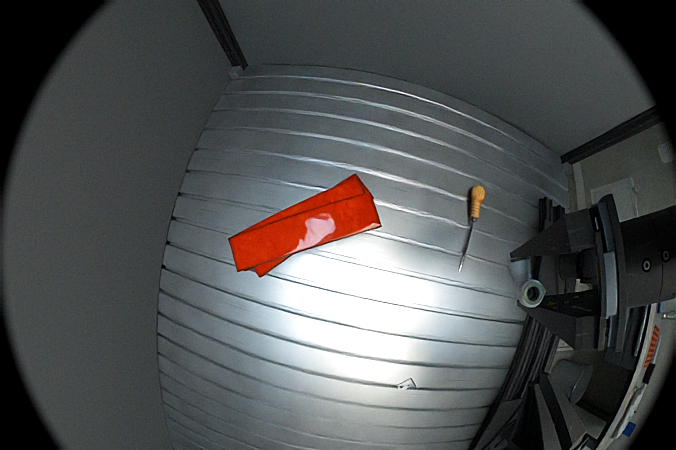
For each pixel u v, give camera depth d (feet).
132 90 0.579
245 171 1.341
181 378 1.260
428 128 1.359
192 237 1.318
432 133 1.357
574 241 0.280
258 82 1.385
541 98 0.918
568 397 2.041
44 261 0.314
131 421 0.782
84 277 0.597
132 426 0.772
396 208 1.367
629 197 1.737
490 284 1.303
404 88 1.379
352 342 1.285
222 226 1.322
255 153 1.388
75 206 0.486
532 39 0.514
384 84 1.381
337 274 1.307
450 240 1.318
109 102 0.472
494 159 1.351
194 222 1.363
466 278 1.305
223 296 1.298
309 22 0.936
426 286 1.303
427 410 1.264
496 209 1.331
